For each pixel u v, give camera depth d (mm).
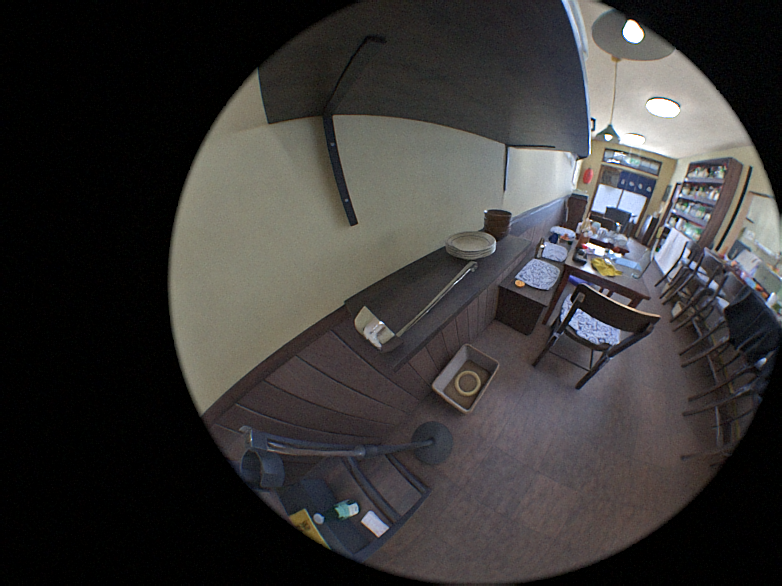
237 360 115
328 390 318
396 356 219
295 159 138
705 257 905
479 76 120
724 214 793
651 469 343
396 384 591
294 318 221
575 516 283
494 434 715
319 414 295
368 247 322
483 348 1194
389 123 229
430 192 400
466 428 742
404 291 343
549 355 1130
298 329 231
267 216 138
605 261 994
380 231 332
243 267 122
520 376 1008
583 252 916
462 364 1069
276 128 88
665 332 1170
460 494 448
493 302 1251
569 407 806
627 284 773
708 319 951
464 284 367
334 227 244
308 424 261
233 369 105
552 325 1318
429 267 425
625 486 331
